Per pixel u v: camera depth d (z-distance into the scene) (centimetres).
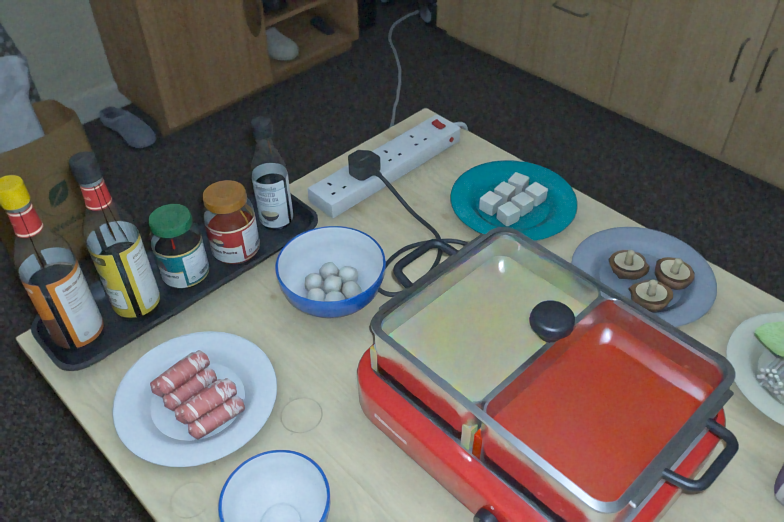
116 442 87.8
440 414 79.5
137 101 261.4
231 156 252.0
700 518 80.0
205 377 91.3
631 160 247.3
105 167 248.5
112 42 250.4
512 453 72.1
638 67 243.9
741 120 226.8
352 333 99.2
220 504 75.4
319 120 266.8
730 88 224.2
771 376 89.7
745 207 229.3
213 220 108.0
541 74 284.4
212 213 108.2
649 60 239.6
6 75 187.0
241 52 257.5
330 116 268.6
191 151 254.4
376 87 282.3
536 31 267.4
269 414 88.1
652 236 109.7
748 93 220.8
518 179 117.8
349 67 293.2
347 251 106.6
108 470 167.5
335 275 103.1
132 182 242.5
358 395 92.0
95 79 263.3
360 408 90.7
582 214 115.9
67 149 196.2
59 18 243.4
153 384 90.4
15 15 233.3
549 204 116.9
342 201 115.3
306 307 96.0
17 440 173.5
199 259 102.7
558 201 115.9
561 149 252.2
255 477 80.8
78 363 95.7
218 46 249.5
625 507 68.5
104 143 258.4
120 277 93.9
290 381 93.7
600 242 108.9
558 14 256.7
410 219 115.6
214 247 106.5
